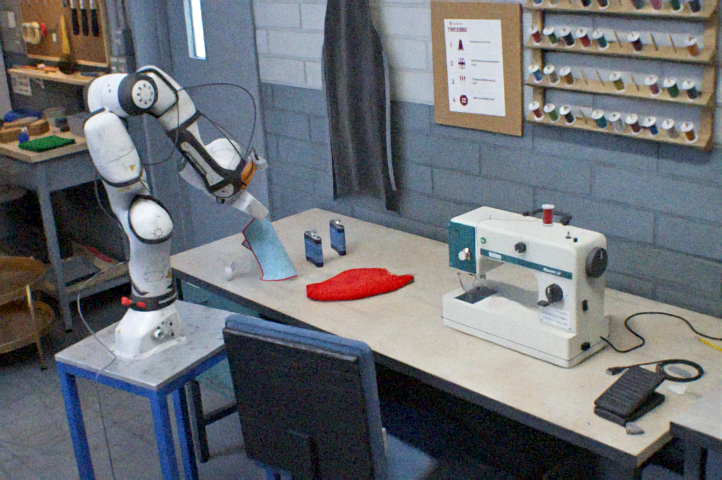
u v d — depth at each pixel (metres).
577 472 2.609
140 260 2.409
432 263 2.928
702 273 2.423
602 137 2.536
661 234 2.484
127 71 4.234
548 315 2.236
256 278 2.903
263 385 2.335
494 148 2.831
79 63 4.600
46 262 4.876
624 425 1.951
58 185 4.334
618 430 1.947
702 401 1.876
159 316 2.461
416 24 2.923
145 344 2.435
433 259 2.960
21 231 5.118
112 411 3.767
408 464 2.456
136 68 4.235
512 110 2.721
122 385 2.362
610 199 2.574
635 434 1.924
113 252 4.964
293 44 3.390
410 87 3.019
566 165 2.652
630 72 2.416
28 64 5.014
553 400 2.085
